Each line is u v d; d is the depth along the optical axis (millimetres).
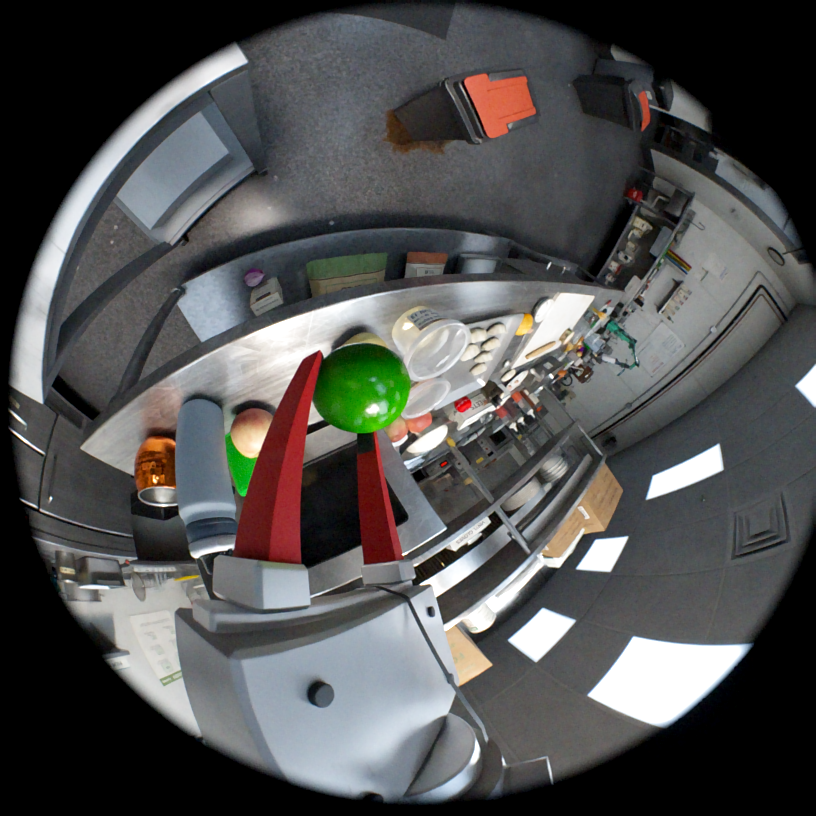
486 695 496
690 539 576
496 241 955
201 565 171
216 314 505
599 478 983
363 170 522
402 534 302
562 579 1598
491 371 664
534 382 1034
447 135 343
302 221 599
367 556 84
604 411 3536
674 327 1704
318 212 603
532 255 921
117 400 90
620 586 875
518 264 515
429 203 804
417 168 600
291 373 268
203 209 231
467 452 3207
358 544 281
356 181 557
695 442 1283
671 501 1131
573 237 1526
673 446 1737
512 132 464
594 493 918
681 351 1716
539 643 867
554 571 1833
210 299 450
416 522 317
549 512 916
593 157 600
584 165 692
